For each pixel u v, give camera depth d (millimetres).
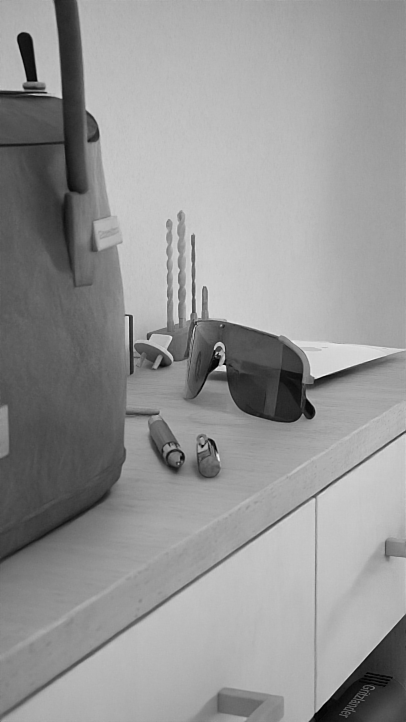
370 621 1089
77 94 761
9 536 720
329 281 1893
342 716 1246
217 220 1547
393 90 2103
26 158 733
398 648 1398
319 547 970
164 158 1420
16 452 716
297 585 935
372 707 1270
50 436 744
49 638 636
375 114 2031
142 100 1369
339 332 1942
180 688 774
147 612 737
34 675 626
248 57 1599
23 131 747
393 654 1401
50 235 750
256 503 854
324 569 983
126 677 713
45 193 751
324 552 981
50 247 749
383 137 2072
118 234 832
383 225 2096
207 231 1525
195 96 1478
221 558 810
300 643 946
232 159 1575
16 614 651
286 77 1709
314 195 1821
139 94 1363
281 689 918
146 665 733
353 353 1271
